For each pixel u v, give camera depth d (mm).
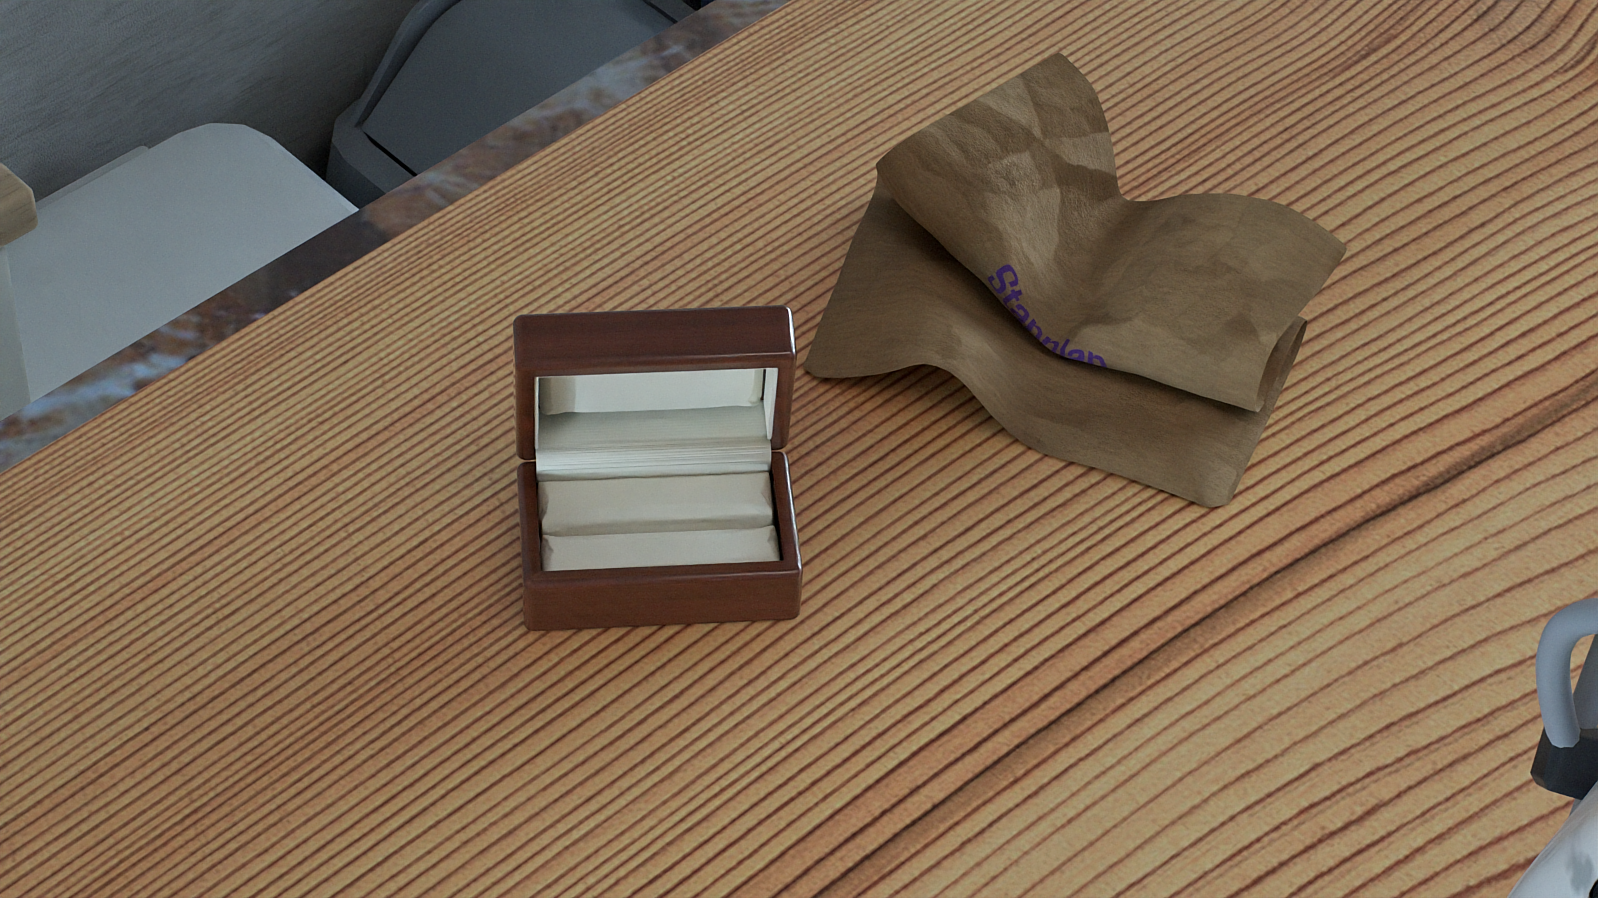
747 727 1101
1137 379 1213
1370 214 1280
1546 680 570
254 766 1082
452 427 1185
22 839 1058
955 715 1108
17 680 1101
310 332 1213
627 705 1105
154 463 1167
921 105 1310
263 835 1064
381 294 1227
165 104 1963
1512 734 1114
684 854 1066
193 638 1116
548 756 1090
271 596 1129
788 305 1233
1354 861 1076
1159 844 1077
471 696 1105
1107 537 1164
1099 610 1142
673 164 1281
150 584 1130
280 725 1093
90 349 1789
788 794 1084
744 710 1106
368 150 2002
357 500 1160
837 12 1345
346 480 1166
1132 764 1098
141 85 1941
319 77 2047
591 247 1249
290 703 1099
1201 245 1215
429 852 1062
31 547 1139
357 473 1168
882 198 1268
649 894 1055
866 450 1186
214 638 1116
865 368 1199
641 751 1093
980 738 1102
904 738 1101
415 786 1079
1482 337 1238
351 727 1094
